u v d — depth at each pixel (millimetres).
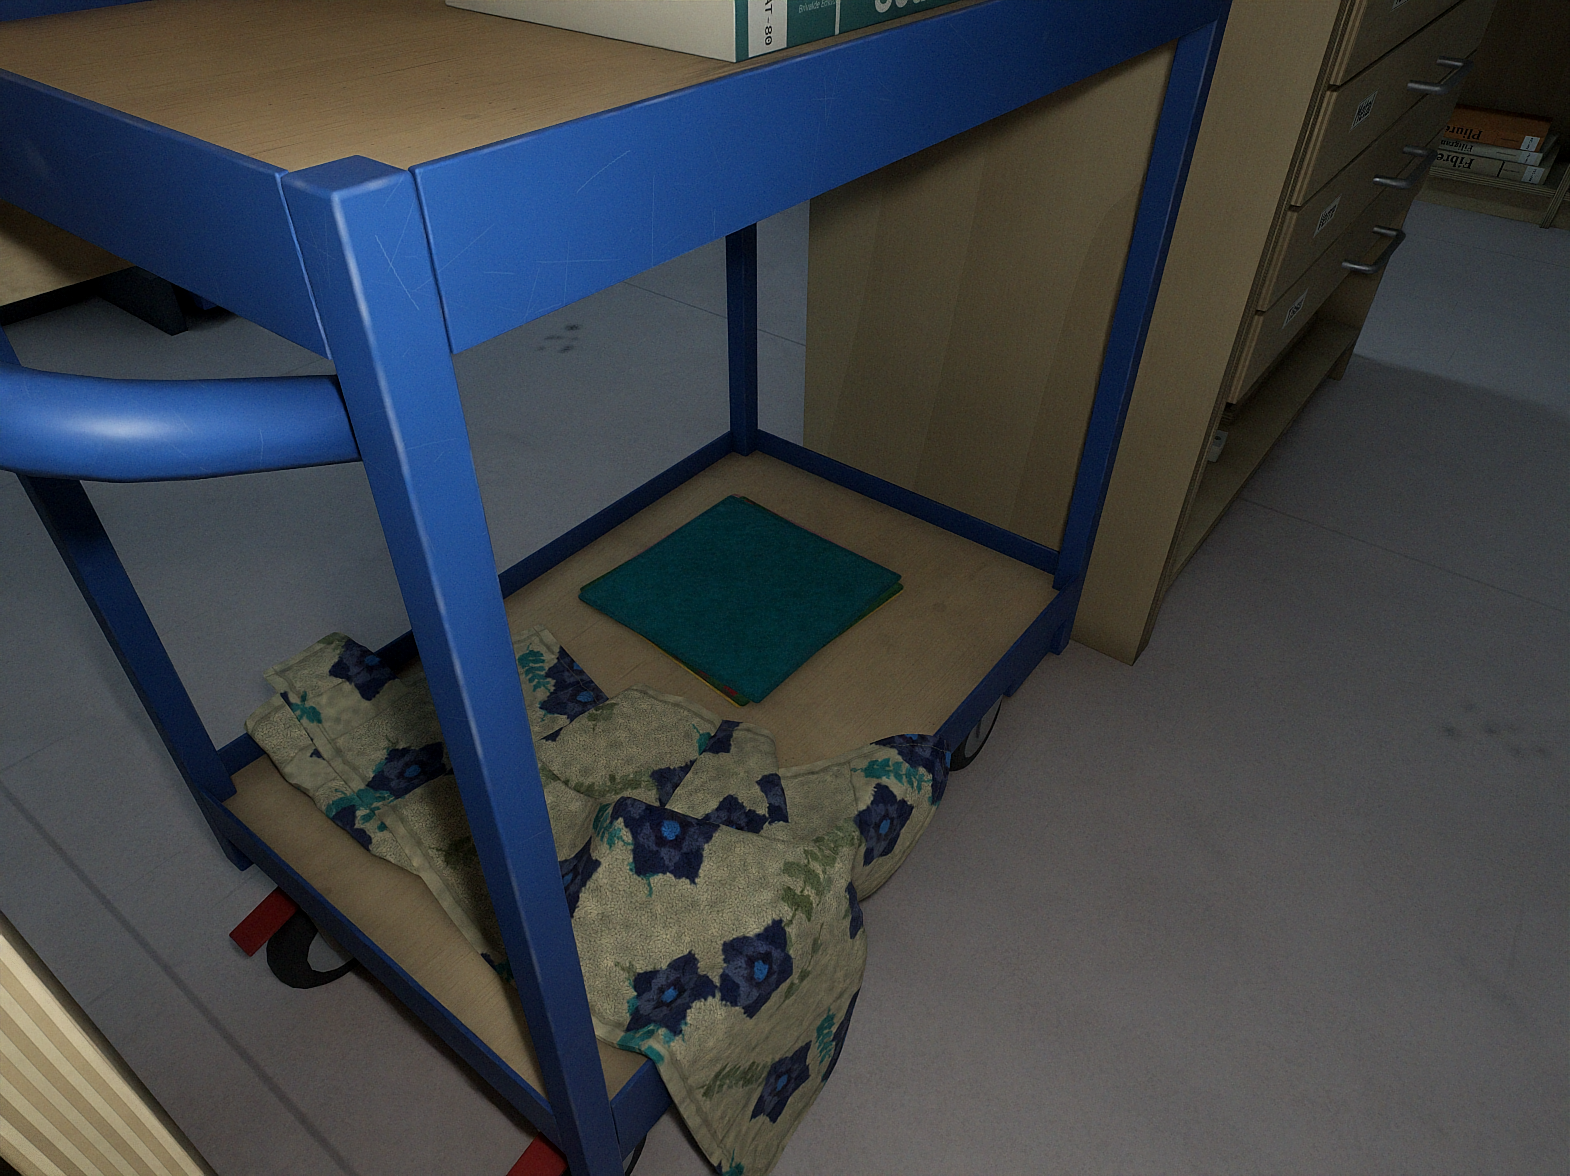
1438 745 1048
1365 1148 742
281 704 755
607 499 1374
